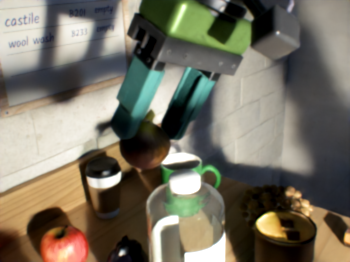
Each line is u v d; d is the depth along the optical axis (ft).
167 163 2.544
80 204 2.617
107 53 2.576
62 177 2.453
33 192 2.309
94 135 2.696
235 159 4.370
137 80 1.067
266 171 5.096
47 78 2.266
